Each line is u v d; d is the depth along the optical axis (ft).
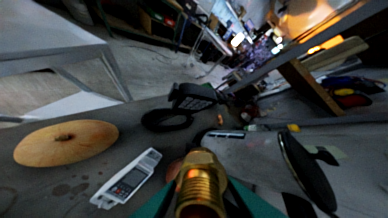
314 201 0.256
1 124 1.663
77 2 3.139
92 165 0.438
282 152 0.323
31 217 0.310
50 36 0.635
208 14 6.560
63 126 0.354
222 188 0.171
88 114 0.521
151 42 5.570
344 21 0.568
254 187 0.698
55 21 0.704
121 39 4.398
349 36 1.602
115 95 2.993
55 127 0.345
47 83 2.254
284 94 2.616
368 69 1.574
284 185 0.300
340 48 0.834
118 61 3.696
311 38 0.678
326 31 0.625
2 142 0.346
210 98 0.302
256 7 8.263
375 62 1.562
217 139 0.625
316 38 0.665
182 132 0.810
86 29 3.607
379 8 0.492
